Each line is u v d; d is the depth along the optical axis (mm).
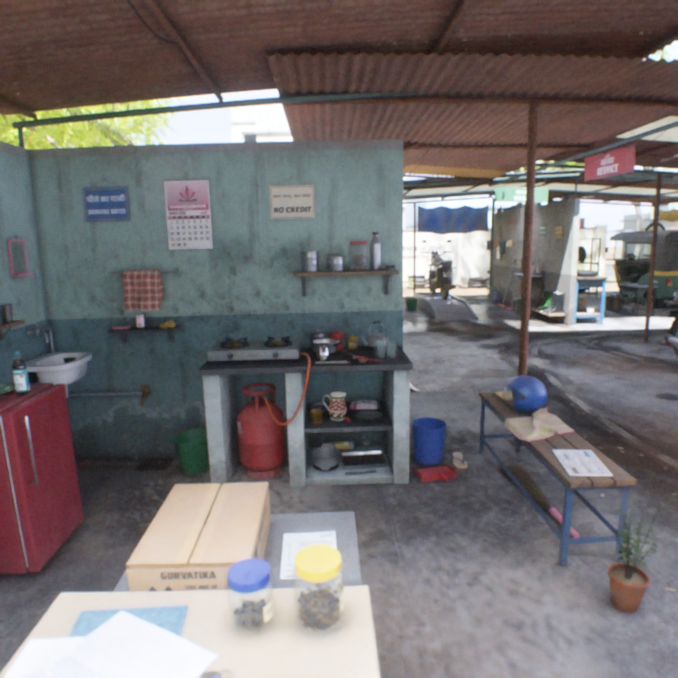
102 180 3244
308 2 2045
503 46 2725
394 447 3112
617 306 10394
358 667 733
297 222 3349
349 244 3389
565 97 3318
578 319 9390
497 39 2627
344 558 1237
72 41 2210
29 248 3203
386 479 3173
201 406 3568
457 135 4475
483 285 15766
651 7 2275
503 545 2491
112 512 2869
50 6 1859
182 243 3340
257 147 3249
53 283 3367
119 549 2510
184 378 3525
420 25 2387
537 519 2715
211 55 2580
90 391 3519
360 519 2768
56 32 2081
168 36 2251
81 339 3447
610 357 6360
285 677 717
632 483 2205
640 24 2495
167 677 711
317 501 2973
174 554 1052
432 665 1780
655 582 2163
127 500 3007
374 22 2313
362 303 3468
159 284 3360
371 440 3661
